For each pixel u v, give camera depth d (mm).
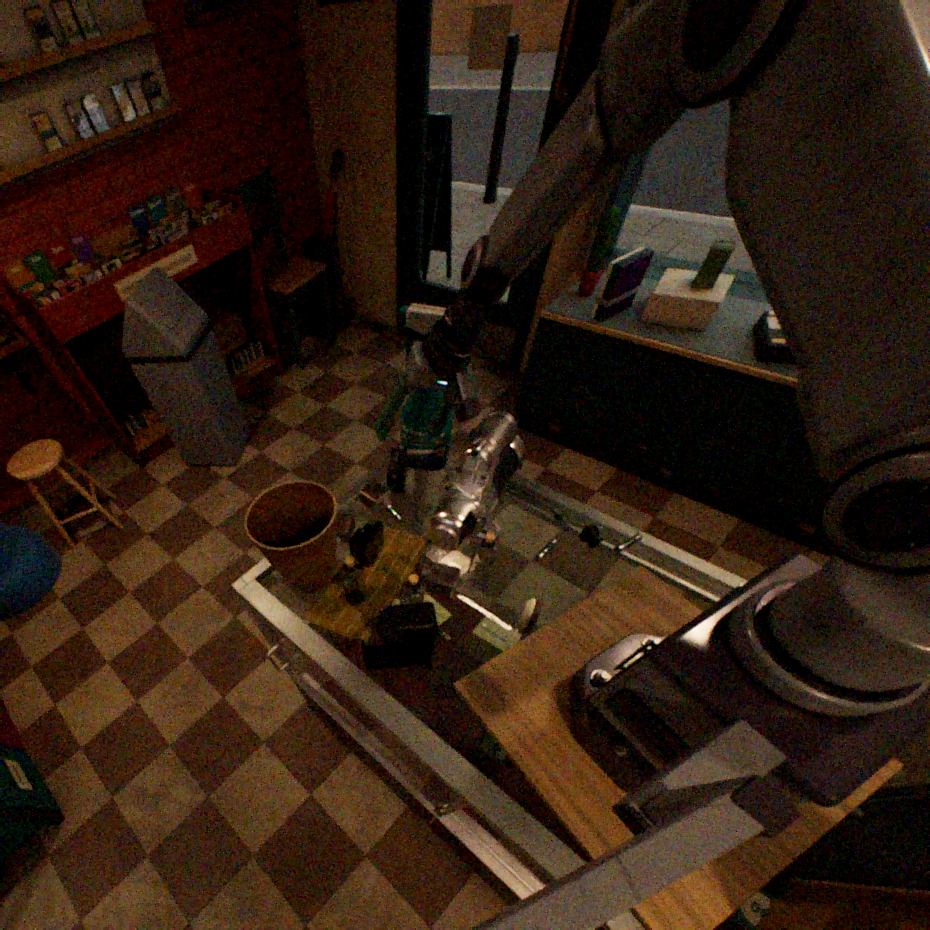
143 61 1782
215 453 2324
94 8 1611
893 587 243
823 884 398
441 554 955
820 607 273
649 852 205
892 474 218
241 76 2043
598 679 500
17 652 1940
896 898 335
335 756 1511
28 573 1989
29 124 1669
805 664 291
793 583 329
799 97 194
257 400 2701
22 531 2083
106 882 1404
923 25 167
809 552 1662
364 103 2105
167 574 2056
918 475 209
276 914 1296
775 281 231
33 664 1894
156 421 2523
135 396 2575
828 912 373
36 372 2173
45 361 2169
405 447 785
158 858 1420
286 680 1687
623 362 1695
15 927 1373
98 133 1776
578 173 290
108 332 2280
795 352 238
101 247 1999
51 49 1581
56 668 1866
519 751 523
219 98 2037
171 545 2152
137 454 2415
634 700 398
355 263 2785
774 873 431
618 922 447
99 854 1452
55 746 1677
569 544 1831
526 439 2193
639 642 524
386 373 2659
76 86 1695
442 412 587
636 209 3343
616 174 1641
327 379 2713
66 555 2220
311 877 1333
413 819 1377
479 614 1186
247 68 2041
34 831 1504
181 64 1876
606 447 1976
